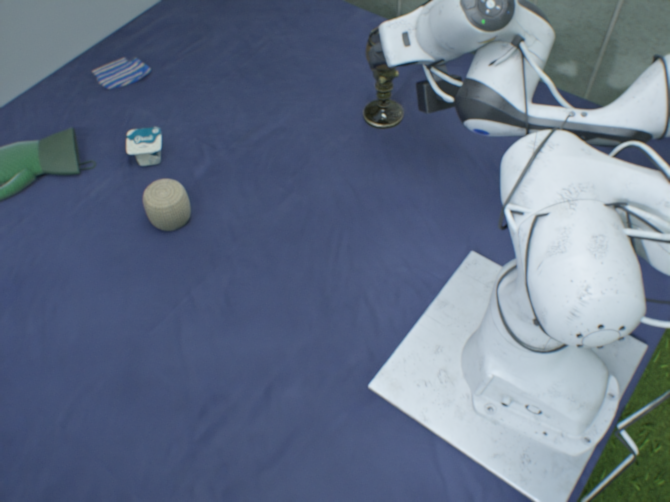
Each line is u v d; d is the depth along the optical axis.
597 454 0.887
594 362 0.870
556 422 0.874
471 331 0.992
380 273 1.074
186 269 1.092
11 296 1.073
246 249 1.113
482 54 0.887
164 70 1.405
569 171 0.666
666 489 1.540
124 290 1.072
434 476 0.877
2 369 0.995
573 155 0.680
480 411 0.907
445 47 0.890
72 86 1.384
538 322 0.652
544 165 0.678
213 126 1.296
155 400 0.956
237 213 1.161
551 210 0.646
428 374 0.953
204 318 1.035
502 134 0.902
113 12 1.466
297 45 1.440
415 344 0.983
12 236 1.148
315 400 0.947
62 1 1.350
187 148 1.262
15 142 1.289
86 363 0.995
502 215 0.692
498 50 0.870
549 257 0.624
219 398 0.954
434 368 0.958
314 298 1.050
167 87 1.371
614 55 1.649
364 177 1.201
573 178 0.660
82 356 1.003
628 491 1.540
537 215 0.645
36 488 0.887
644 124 0.821
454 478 0.874
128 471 0.896
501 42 0.871
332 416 0.931
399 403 0.928
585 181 0.658
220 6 1.538
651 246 0.687
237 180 1.208
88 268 1.101
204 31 1.482
